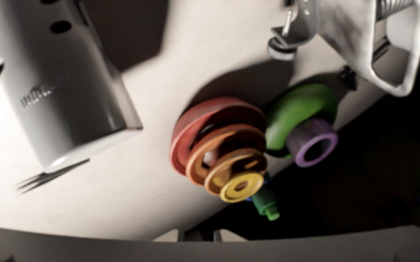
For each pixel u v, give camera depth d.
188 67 0.383
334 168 2.661
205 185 0.408
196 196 0.579
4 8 0.188
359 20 0.260
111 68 0.288
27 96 0.192
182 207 0.588
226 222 2.667
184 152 0.438
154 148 0.455
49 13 0.196
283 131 0.479
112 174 0.459
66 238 0.051
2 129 0.334
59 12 0.200
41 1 0.197
